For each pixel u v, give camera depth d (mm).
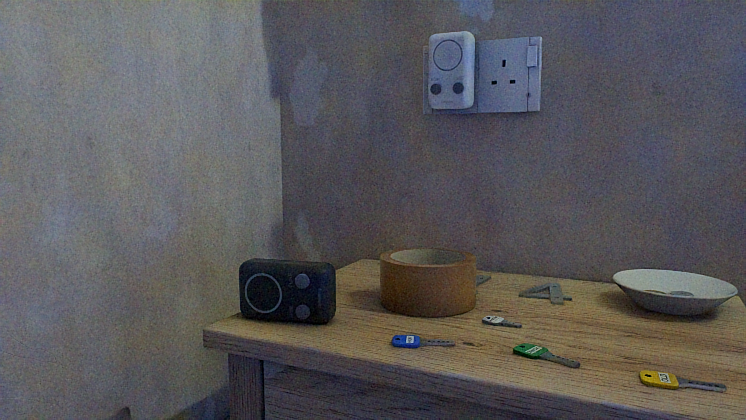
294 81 809
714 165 594
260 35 775
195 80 667
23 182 488
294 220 837
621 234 642
